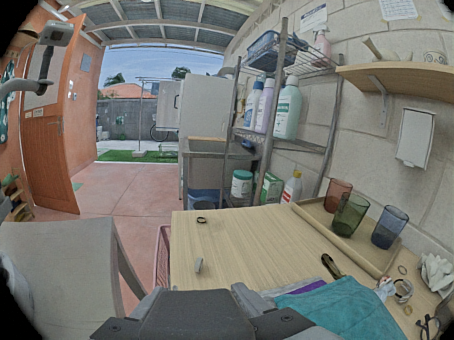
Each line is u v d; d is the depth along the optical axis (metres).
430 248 0.146
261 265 0.215
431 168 0.185
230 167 0.963
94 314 0.062
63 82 0.530
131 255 0.796
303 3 0.523
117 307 0.094
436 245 0.130
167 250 0.898
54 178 0.714
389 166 0.315
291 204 0.433
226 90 1.441
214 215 0.334
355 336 0.052
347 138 0.462
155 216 1.285
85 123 1.754
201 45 2.189
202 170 0.905
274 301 0.127
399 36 0.177
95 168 1.924
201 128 1.491
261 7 1.004
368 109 0.370
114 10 0.843
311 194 0.628
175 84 2.791
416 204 0.222
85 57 1.183
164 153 3.140
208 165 0.907
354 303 0.090
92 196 1.246
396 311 0.078
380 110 0.329
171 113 2.979
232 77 1.782
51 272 0.064
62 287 0.060
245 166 0.997
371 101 0.355
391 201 0.301
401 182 0.275
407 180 0.257
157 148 3.835
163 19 1.313
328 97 0.528
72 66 0.977
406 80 0.176
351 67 0.271
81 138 1.694
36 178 0.594
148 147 3.816
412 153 0.200
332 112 0.518
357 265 0.203
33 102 0.396
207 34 1.955
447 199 0.129
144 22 1.227
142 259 0.801
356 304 0.088
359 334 0.052
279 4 0.757
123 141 4.188
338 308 0.090
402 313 0.067
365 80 0.291
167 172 2.364
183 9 1.220
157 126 2.956
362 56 0.342
